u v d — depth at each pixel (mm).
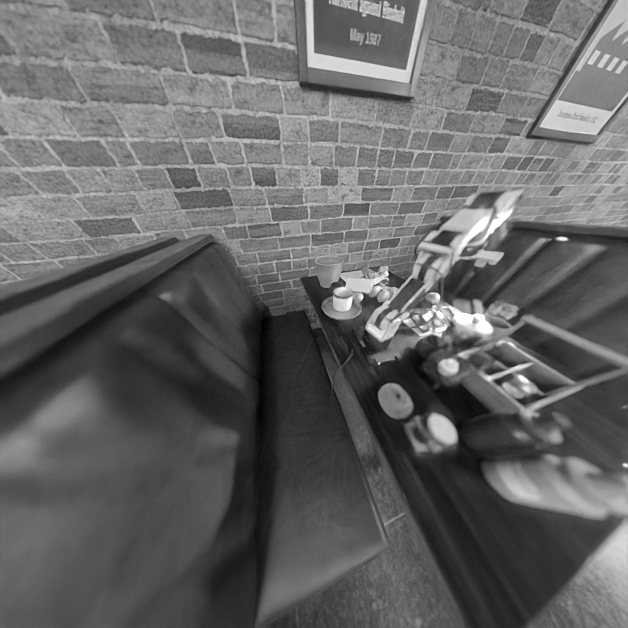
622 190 1425
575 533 217
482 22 538
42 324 173
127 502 175
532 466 208
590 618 467
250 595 294
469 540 217
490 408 349
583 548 207
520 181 1030
